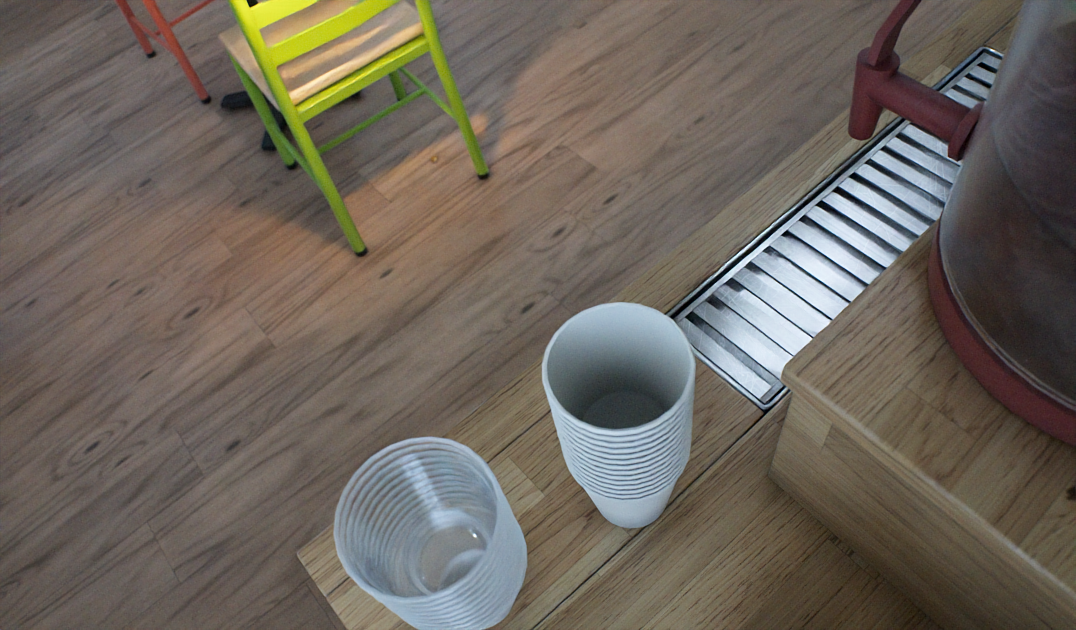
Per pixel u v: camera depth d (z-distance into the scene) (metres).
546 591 0.532
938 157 0.731
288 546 1.543
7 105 2.619
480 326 1.777
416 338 1.784
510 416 0.613
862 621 0.490
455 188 2.035
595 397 0.486
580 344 0.444
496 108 2.190
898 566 0.474
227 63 2.528
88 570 1.572
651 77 2.171
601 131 2.076
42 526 1.647
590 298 1.776
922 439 0.381
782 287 0.673
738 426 0.580
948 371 0.399
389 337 1.797
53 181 2.325
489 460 0.595
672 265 0.671
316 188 2.115
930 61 0.770
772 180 0.709
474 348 1.746
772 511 0.540
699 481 0.560
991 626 0.425
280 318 1.876
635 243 1.846
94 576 1.563
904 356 0.407
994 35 0.781
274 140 2.079
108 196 2.239
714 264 0.666
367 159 2.150
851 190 0.694
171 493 1.649
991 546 0.358
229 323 1.892
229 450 1.689
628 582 0.528
